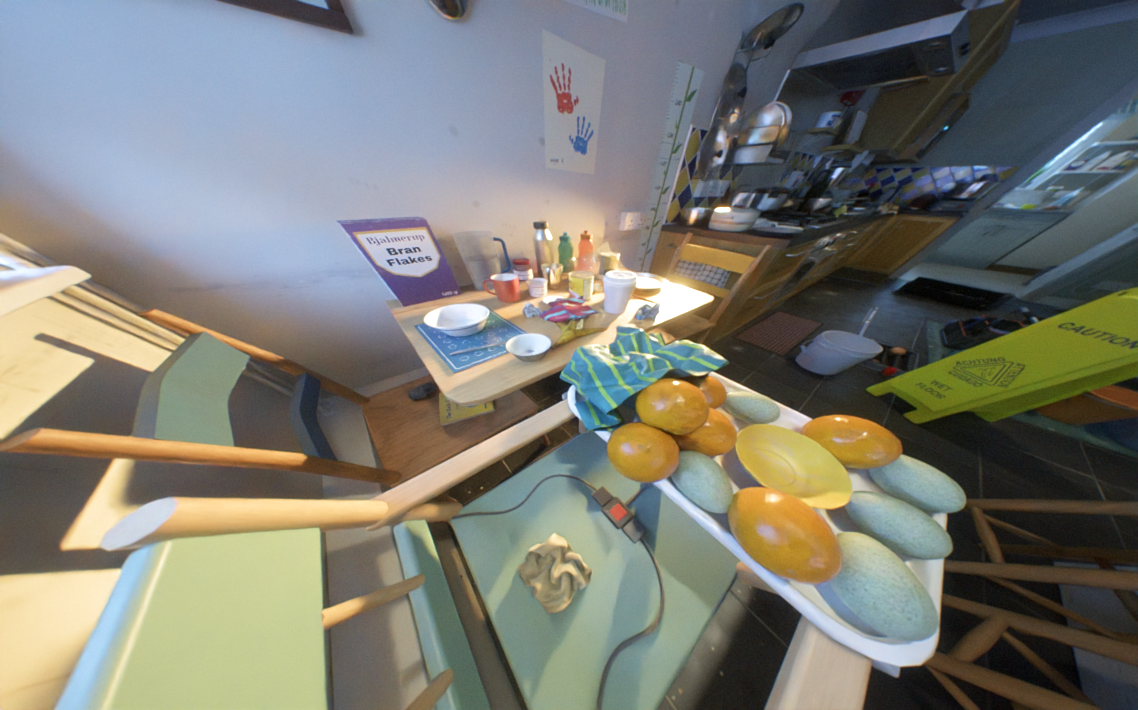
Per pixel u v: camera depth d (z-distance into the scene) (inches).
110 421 13.55
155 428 10.21
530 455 39.13
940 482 9.45
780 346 66.65
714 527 9.30
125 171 15.26
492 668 20.49
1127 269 80.89
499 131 24.51
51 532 9.85
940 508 9.27
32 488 10.13
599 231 40.98
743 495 9.14
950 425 45.29
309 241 22.01
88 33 12.42
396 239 22.96
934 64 38.22
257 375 23.71
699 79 32.99
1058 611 20.66
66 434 8.14
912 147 74.06
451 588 22.94
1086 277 86.30
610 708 9.89
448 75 20.15
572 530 14.95
